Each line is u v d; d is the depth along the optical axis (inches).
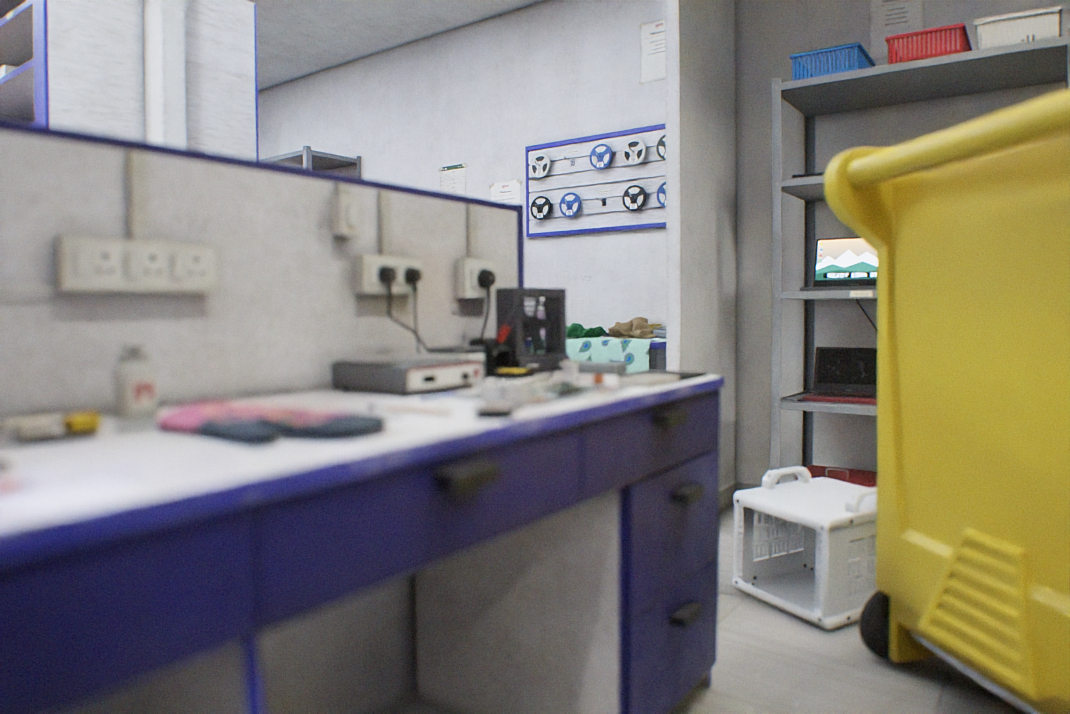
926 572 64.75
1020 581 53.86
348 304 61.73
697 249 120.09
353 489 32.63
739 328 135.23
